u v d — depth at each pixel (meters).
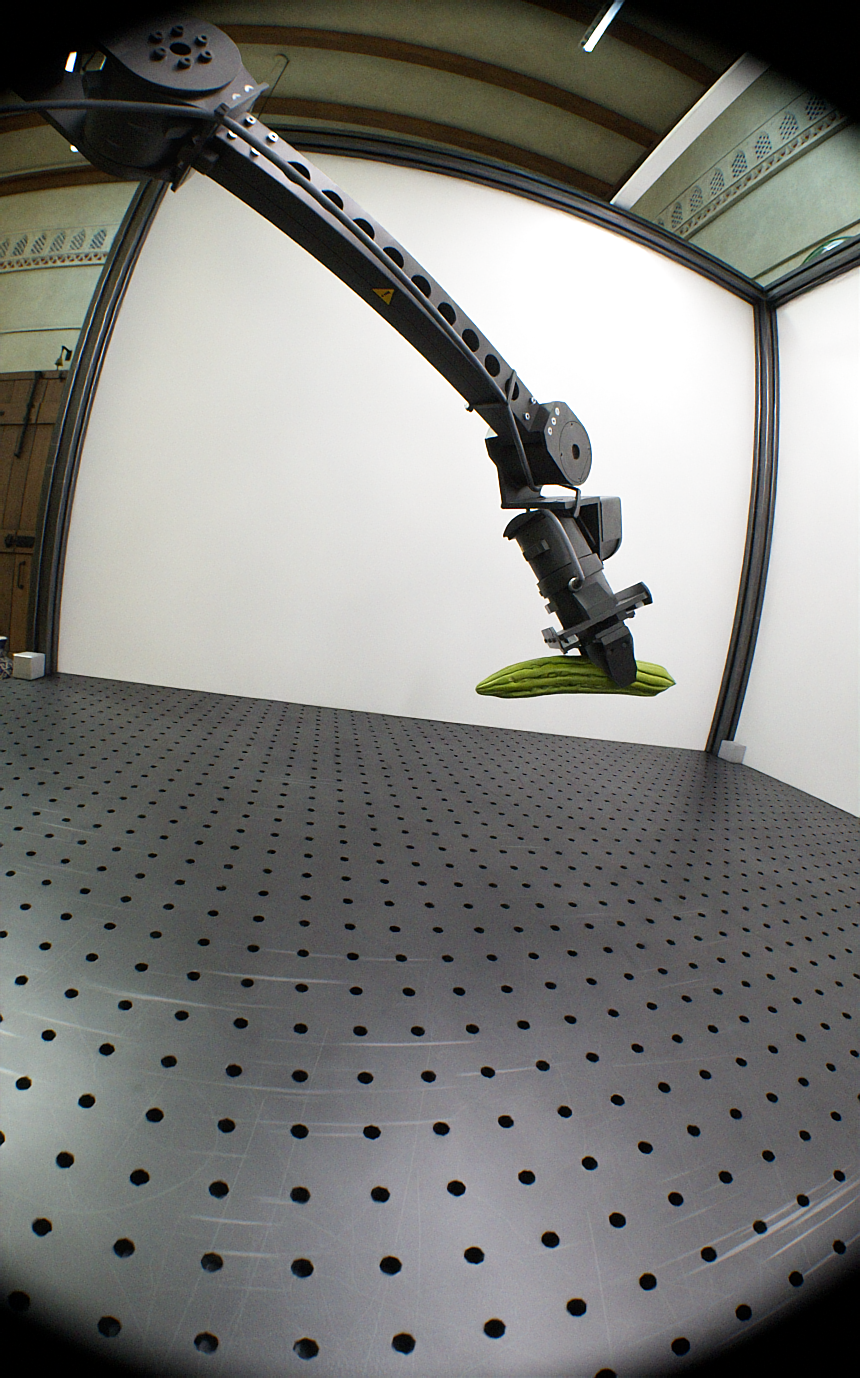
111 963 0.181
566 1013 0.200
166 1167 0.099
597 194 2.118
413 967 0.225
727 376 0.747
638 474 0.765
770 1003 0.198
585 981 0.224
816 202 0.827
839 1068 0.142
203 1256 0.073
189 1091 0.130
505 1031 0.186
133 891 0.237
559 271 0.664
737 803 0.571
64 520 0.630
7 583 2.567
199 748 0.485
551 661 0.417
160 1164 0.099
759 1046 0.168
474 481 0.730
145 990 0.172
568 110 1.458
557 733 0.840
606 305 0.688
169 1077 0.134
